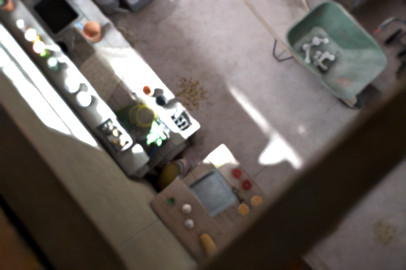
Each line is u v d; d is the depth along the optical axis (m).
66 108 2.101
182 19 3.761
